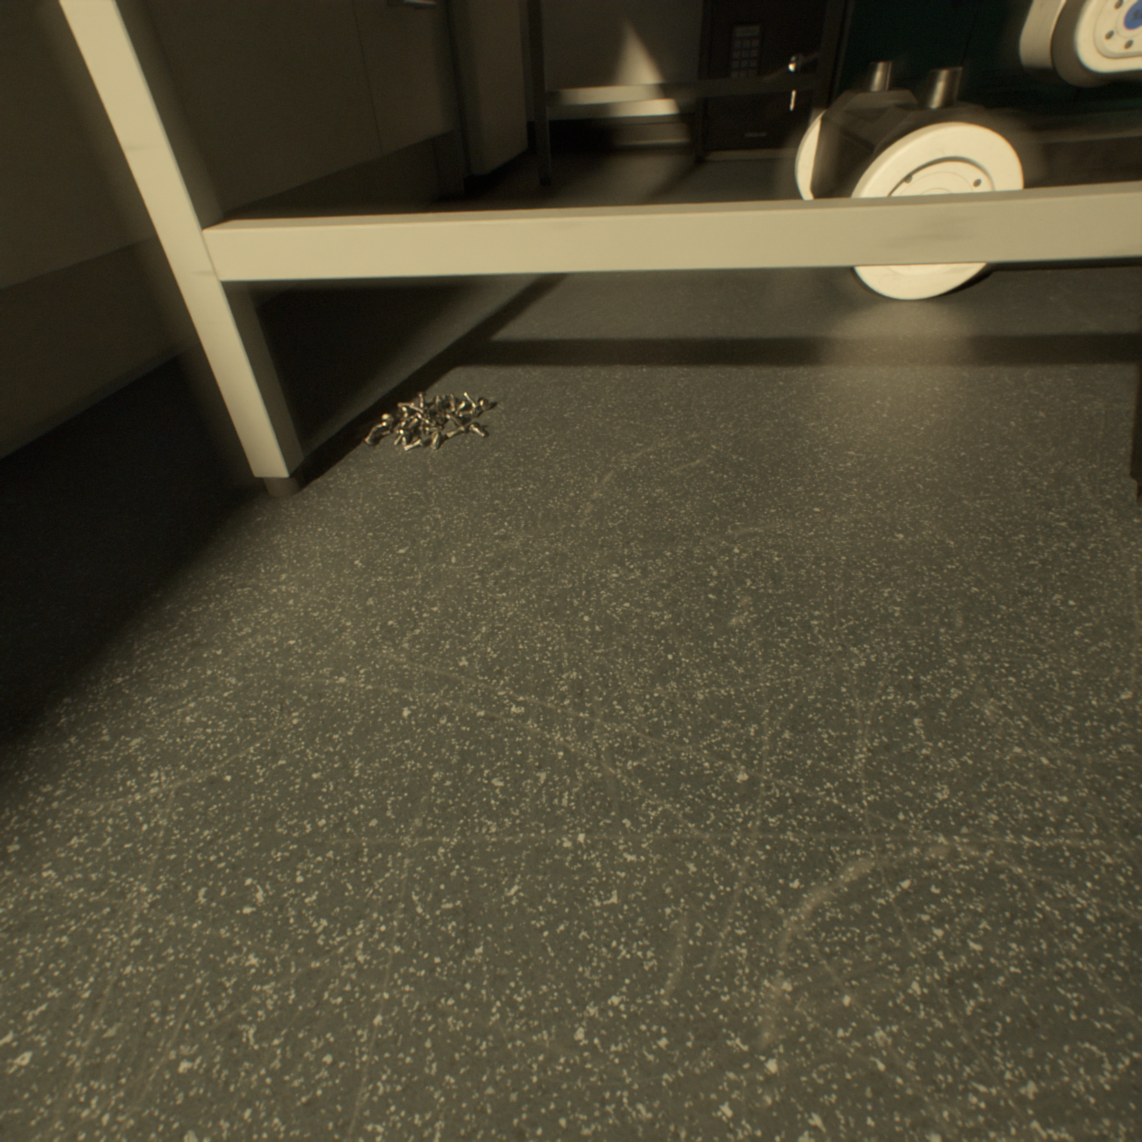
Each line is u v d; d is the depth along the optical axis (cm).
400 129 139.5
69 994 27.8
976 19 169.7
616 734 36.6
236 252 45.6
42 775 36.5
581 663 40.9
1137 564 45.3
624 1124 23.4
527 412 69.5
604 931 28.5
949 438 60.4
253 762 36.4
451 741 36.8
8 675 42.9
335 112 114.1
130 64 39.5
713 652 41.0
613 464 59.9
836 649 40.6
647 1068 24.6
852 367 74.3
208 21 84.2
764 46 185.7
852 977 26.6
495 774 35.0
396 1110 24.1
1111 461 55.8
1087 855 30.0
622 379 75.0
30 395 70.6
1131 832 30.7
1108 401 64.3
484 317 95.4
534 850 31.5
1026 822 31.3
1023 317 83.5
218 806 34.3
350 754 36.5
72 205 67.2
